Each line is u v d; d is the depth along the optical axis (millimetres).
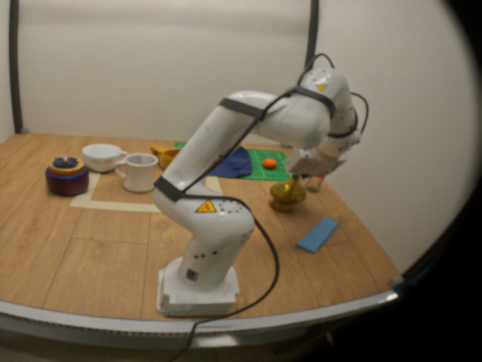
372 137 676
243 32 1055
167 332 361
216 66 1126
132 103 1221
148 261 559
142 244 618
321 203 767
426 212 403
